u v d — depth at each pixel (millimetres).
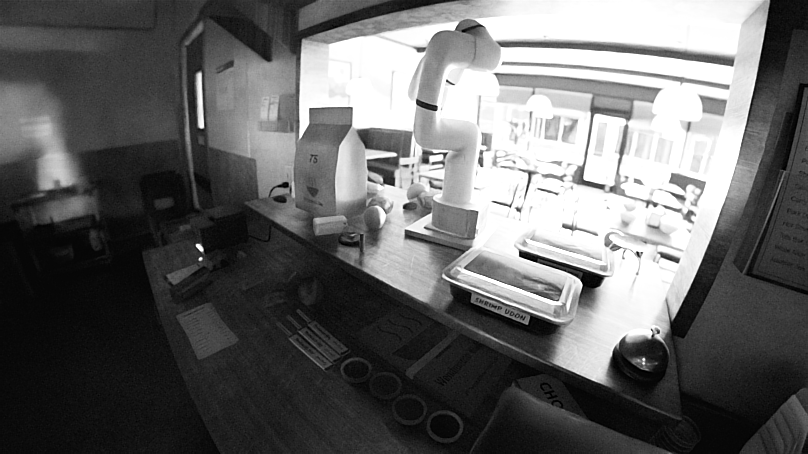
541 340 402
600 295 517
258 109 1236
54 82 1618
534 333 418
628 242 633
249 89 1264
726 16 305
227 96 1472
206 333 624
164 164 2675
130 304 1784
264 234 1216
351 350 646
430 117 609
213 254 951
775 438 221
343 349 638
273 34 870
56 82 1631
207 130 1867
